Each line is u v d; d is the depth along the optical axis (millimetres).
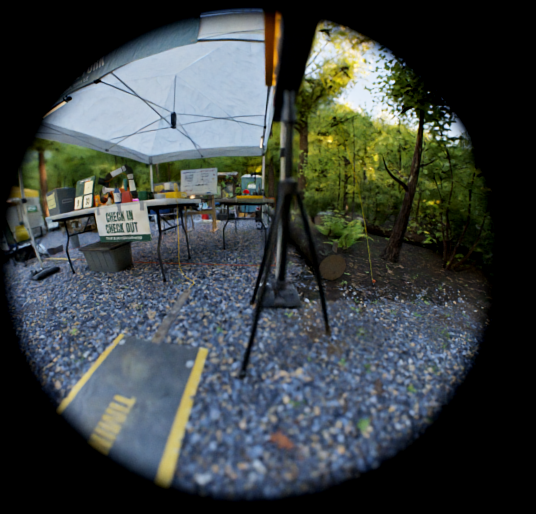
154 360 608
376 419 348
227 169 22938
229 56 1003
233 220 5932
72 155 15458
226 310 1014
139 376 517
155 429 339
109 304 966
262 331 837
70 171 15910
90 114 1338
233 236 3195
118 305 979
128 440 281
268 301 1015
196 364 619
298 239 2093
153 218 8132
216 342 752
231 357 677
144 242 2797
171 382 521
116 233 1124
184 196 1477
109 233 1126
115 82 1146
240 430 376
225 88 1598
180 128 2690
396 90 1044
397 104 1282
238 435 364
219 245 2544
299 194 559
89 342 620
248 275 1525
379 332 755
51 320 684
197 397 482
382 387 460
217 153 3351
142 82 1436
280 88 440
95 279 1311
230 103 1959
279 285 680
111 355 581
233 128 2812
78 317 781
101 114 1467
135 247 2447
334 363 621
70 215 1074
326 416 403
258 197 1863
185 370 583
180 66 1251
